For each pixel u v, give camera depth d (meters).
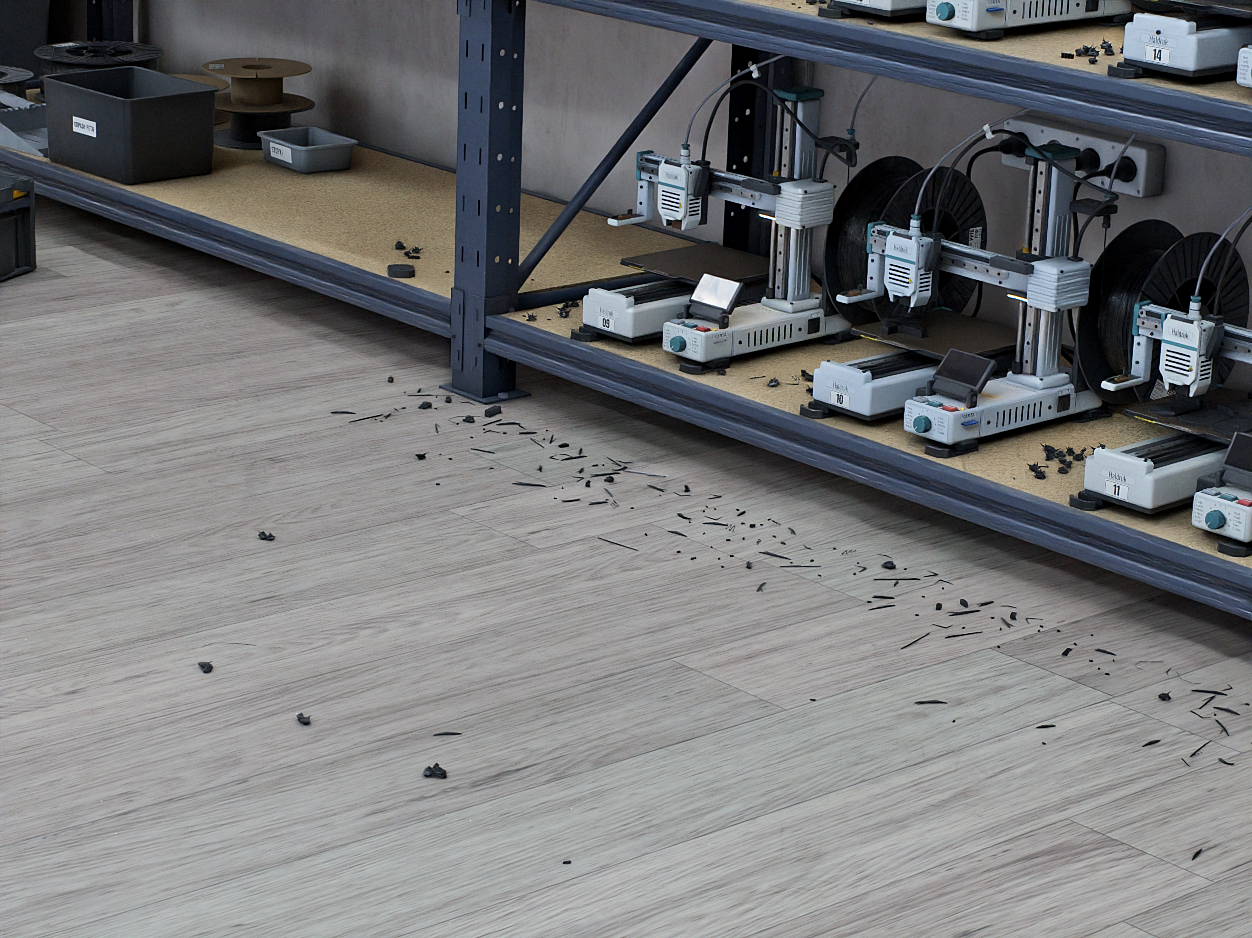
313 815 3.057
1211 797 3.181
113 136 5.207
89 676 3.393
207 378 4.556
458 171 4.444
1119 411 4.095
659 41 5.039
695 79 4.989
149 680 3.388
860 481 3.920
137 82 5.450
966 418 3.877
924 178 4.274
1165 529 3.618
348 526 3.923
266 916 2.834
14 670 3.402
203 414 4.377
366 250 4.819
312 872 2.929
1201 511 3.576
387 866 2.949
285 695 3.361
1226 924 2.890
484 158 4.393
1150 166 4.265
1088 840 3.066
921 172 4.263
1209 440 3.735
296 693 3.368
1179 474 3.647
